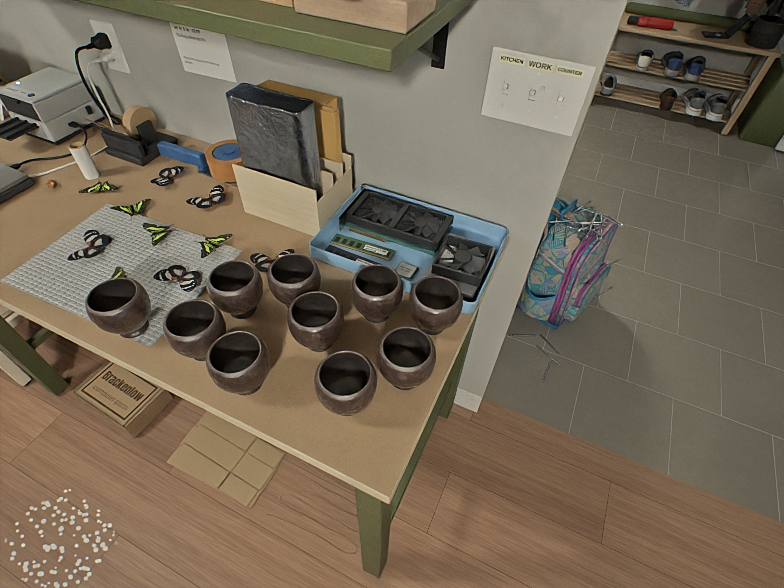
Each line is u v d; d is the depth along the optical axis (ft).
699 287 6.321
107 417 4.708
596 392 5.190
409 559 4.037
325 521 4.228
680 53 8.800
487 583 3.929
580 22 2.151
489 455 4.677
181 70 3.476
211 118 3.689
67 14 3.603
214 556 4.019
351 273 2.893
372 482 2.036
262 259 2.897
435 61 2.548
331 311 2.507
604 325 5.838
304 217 3.023
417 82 2.710
